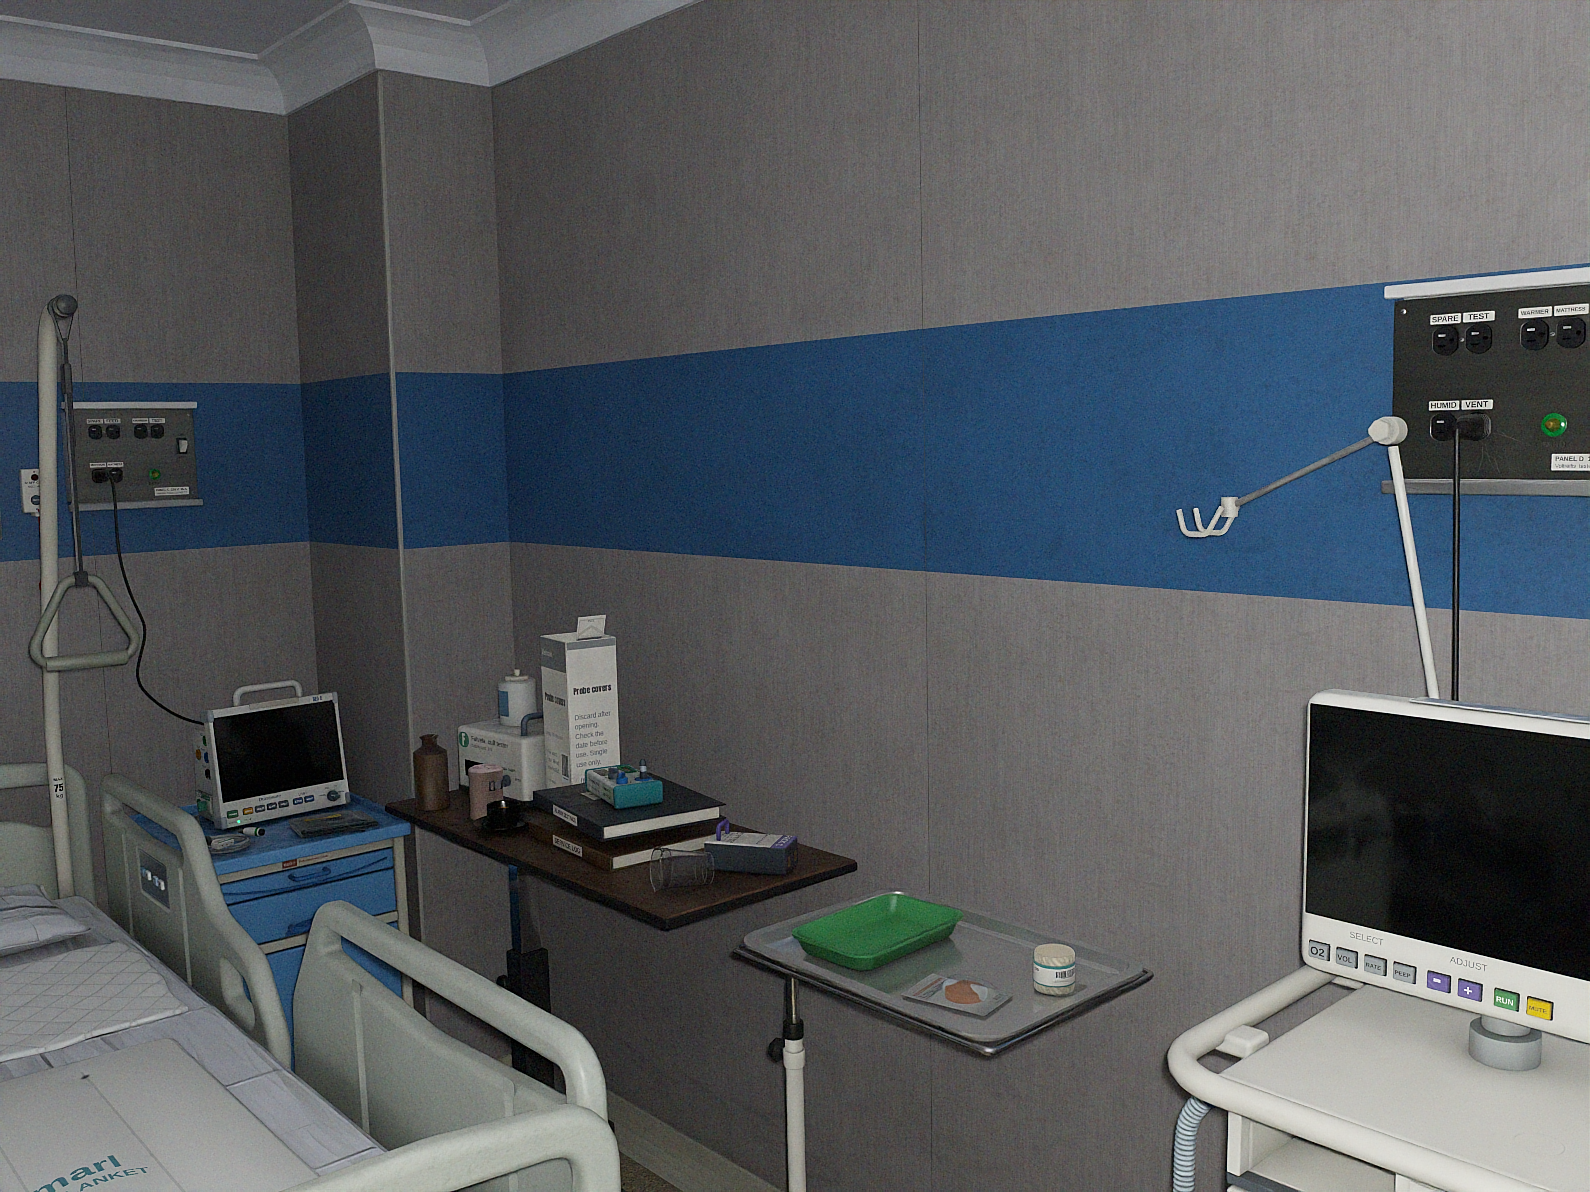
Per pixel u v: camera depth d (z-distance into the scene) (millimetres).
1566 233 1554
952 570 2306
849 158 2401
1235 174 1858
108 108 3182
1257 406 1865
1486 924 1237
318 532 3532
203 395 3376
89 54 3111
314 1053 2161
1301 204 1792
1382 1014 1403
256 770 3212
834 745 2562
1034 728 2204
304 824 3135
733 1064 2883
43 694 2896
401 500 3184
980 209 2194
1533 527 1611
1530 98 1569
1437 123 1651
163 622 3347
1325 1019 1396
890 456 2390
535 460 3258
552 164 3098
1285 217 1810
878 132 2344
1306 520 1827
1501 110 1594
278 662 3547
